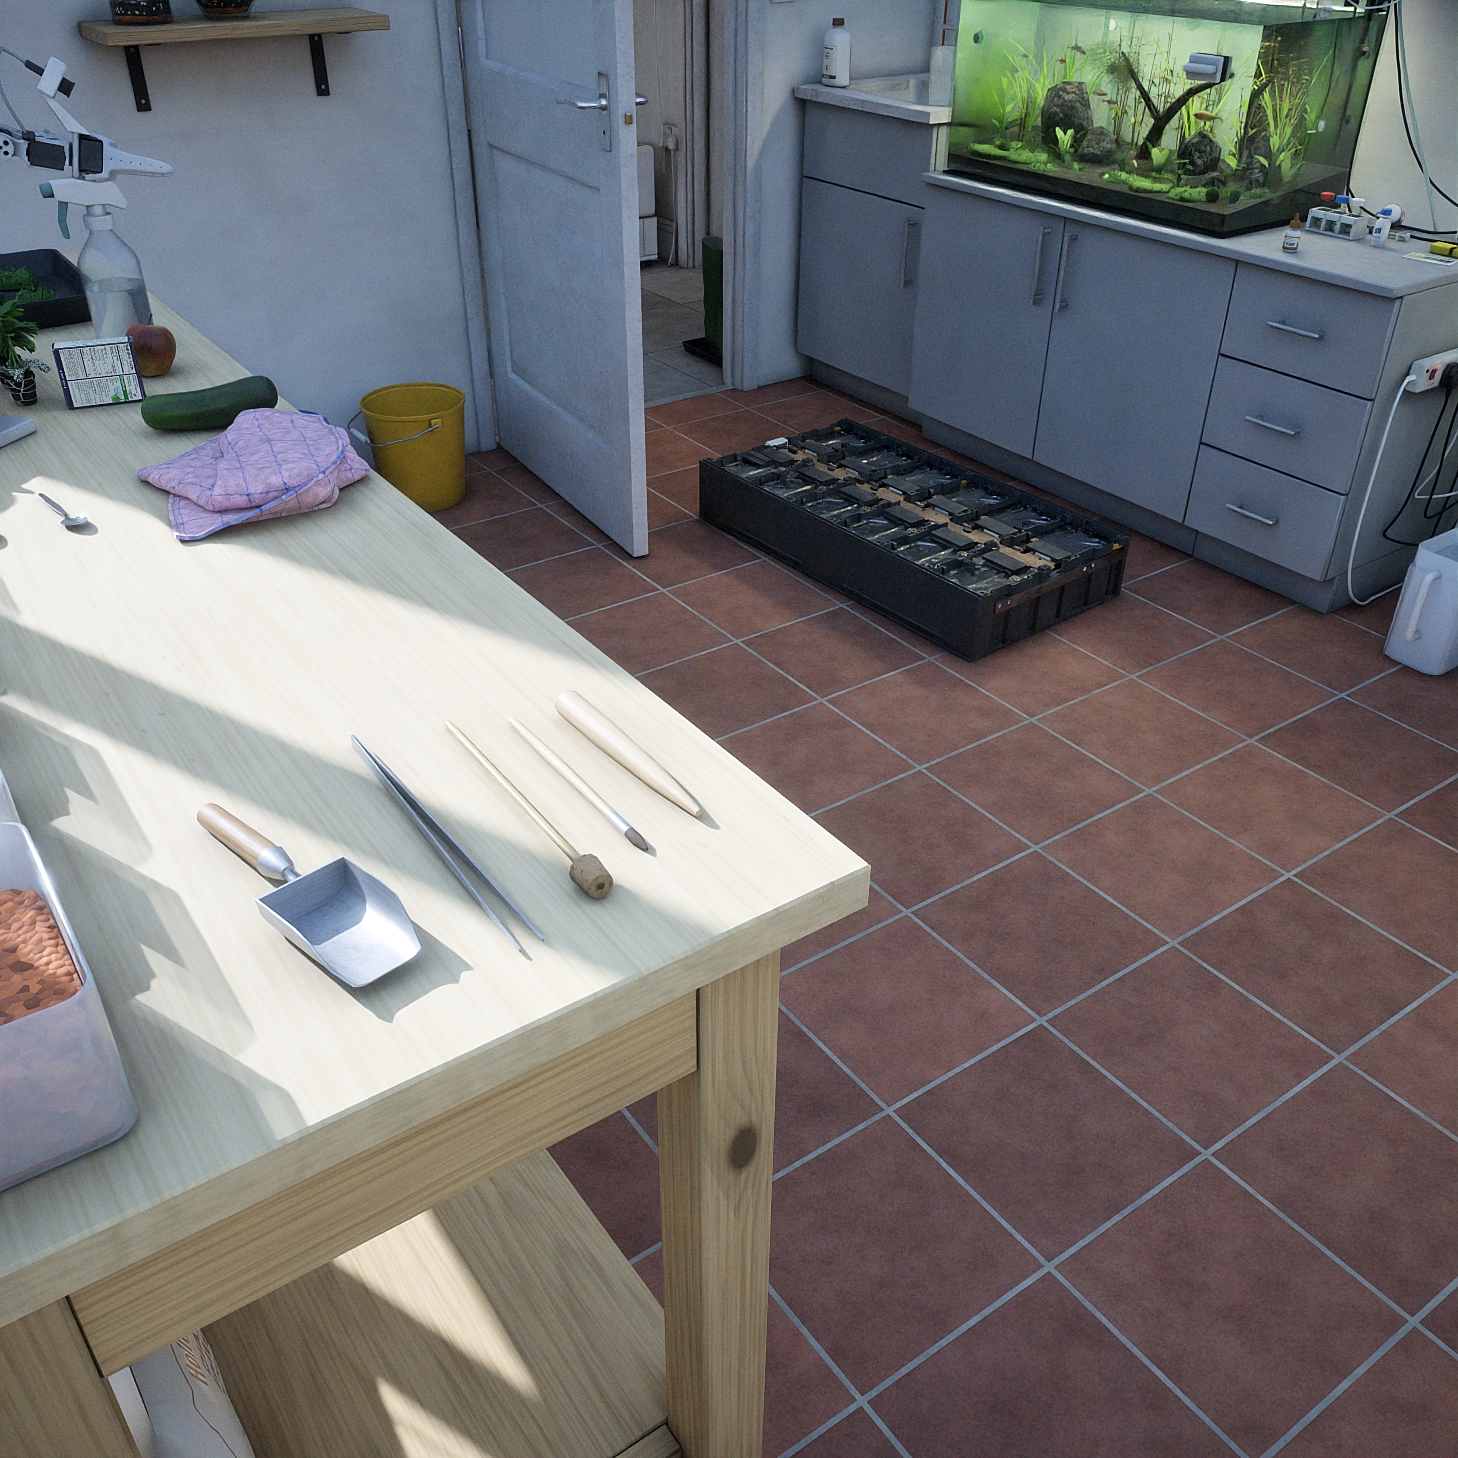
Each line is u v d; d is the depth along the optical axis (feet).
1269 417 9.751
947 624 9.545
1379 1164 5.857
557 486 11.881
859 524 10.379
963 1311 5.255
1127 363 10.636
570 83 9.627
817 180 13.275
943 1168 5.828
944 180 11.533
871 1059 6.355
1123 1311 5.258
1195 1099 6.159
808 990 6.740
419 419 11.086
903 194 12.352
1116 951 6.992
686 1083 3.195
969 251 11.640
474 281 11.987
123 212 10.164
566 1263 4.678
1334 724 8.839
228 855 2.896
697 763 3.198
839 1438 4.830
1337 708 9.006
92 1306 2.372
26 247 9.899
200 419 4.968
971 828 7.873
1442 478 10.202
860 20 13.119
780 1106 6.113
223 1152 2.233
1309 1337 5.169
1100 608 10.192
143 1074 2.375
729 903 2.771
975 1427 4.867
